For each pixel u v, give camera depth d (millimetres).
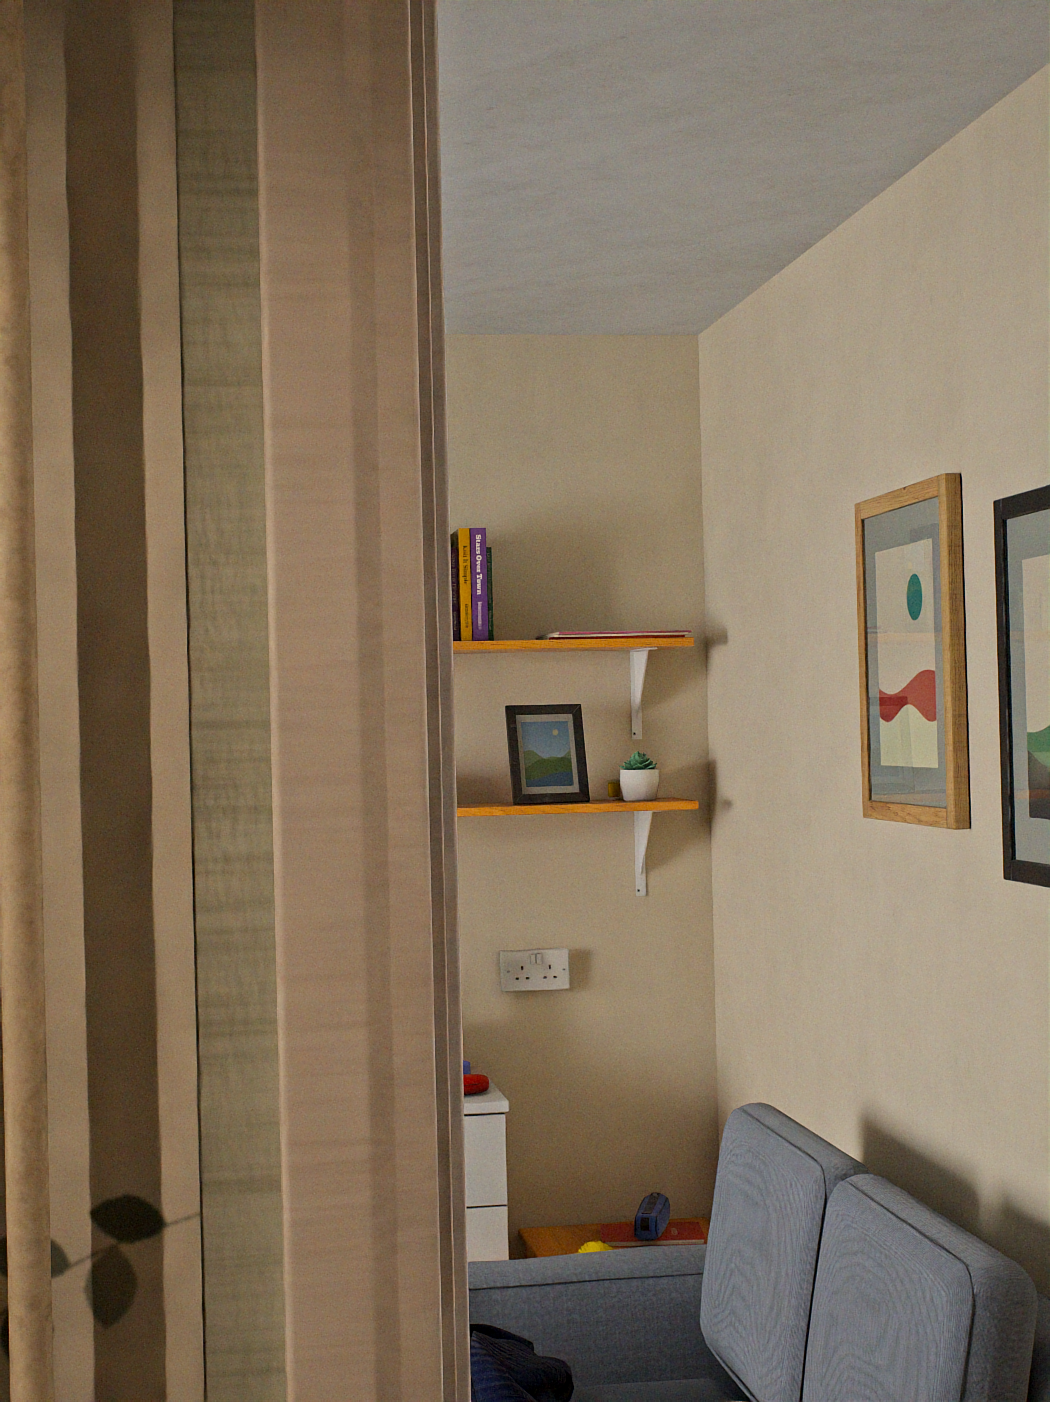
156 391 775
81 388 770
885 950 3435
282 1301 778
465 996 4483
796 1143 3163
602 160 3134
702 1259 3562
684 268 3901
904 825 3330
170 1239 771
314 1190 764
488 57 2636
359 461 772
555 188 3292
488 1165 4042
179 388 776
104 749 770
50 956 765
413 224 783
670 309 4288
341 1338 765
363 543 772
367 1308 767
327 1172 765
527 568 4518
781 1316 3026
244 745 778
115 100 774
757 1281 3155
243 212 781
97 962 768
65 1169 765
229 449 779
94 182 772
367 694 772
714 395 4456
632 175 3225
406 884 777
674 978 4555
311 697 767
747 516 4217
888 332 3352
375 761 773
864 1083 3559
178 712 774
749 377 4178
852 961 3609
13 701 734
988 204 2926
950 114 2938
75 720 768
